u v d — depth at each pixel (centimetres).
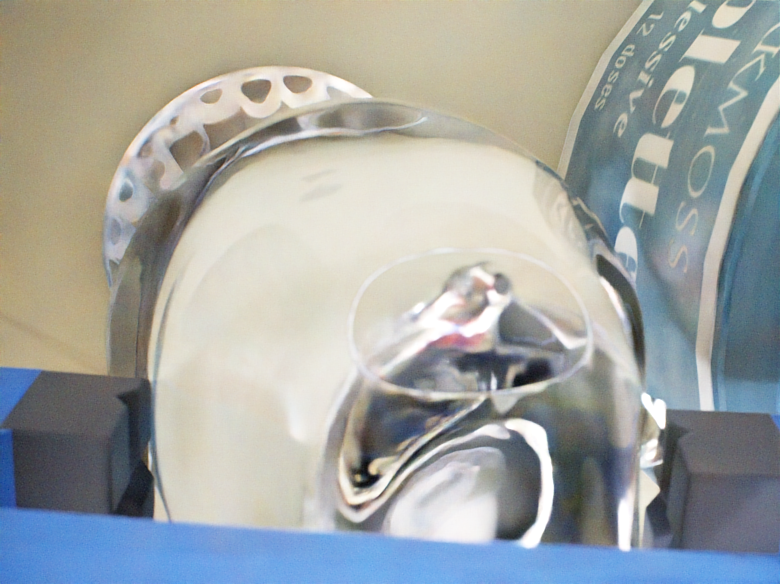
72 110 17.8
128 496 12.0
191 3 17.9
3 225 18.0
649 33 18.7
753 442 11.9
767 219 14.3
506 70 19.6
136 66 18.0
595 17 19.8
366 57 18.9
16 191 17.9
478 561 7.4
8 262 18.1
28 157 17.8
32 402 11.2
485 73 19.5
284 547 7.4
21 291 18.3
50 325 18.6
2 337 18.4
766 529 11.4
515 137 19.9
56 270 18.4
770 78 15.2
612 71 19.1
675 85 17.2
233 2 18.1
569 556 7.6
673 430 12.2
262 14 18.3
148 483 12.6
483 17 19.3
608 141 18.5
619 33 19.6
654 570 7.5
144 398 12.1
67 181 18.1
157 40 17.9
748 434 12.1
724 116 15.8
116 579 6.8
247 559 7.1
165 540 7.3
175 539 7.3
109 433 10.8
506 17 19.4
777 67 15.3
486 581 7.2
